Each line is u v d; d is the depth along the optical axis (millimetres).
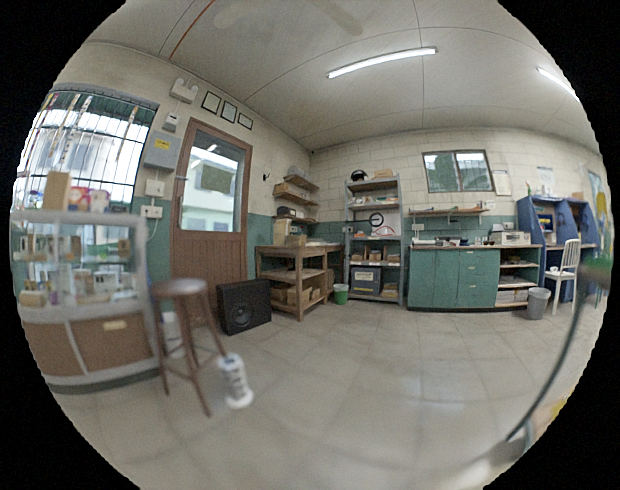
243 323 1344
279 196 2312
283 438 396
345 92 1559
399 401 549
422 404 486
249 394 622
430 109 1562
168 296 489
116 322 446
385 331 1314
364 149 2539
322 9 444
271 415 519
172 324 806
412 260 1666
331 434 420
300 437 407
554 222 848
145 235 630
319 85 1466
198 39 632
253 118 1829
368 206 2339
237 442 338
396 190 2295
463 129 1647
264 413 527
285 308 1707
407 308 1765
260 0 335
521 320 768
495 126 1310
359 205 2190
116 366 364
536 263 858
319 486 175
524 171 1148
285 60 1100
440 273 1493
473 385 460
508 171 1318
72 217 280
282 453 321
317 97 1668
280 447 349
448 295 1427
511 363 434
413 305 1631
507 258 1378
